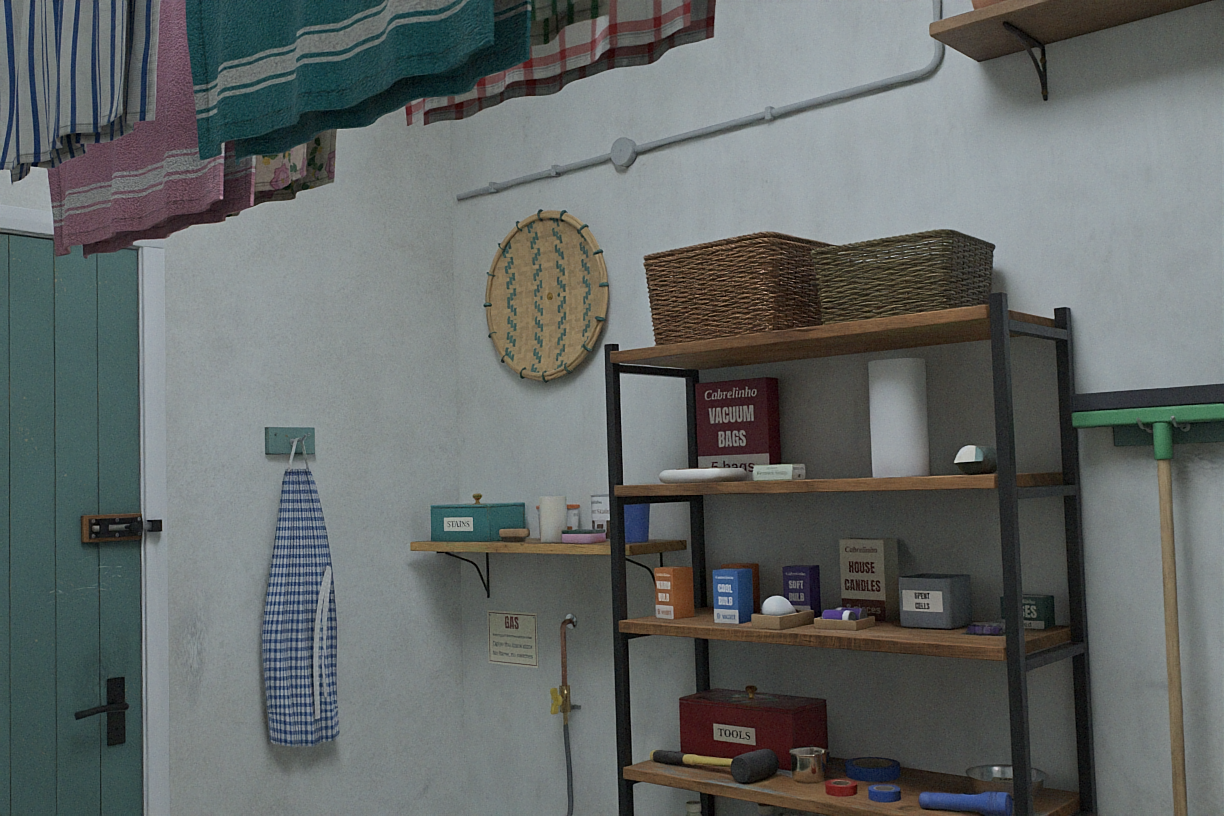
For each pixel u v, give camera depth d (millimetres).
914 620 2413
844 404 2731
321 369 3244
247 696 3020
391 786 3331
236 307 3064
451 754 3496
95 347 2788
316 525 3137
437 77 1039
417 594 3439
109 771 2751
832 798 2375
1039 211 2445
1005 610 2130
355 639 3272
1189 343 2252
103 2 1368
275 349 3142
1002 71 2503
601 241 3228
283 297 3169
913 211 2629
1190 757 2235
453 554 3388
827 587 2749
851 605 2597
